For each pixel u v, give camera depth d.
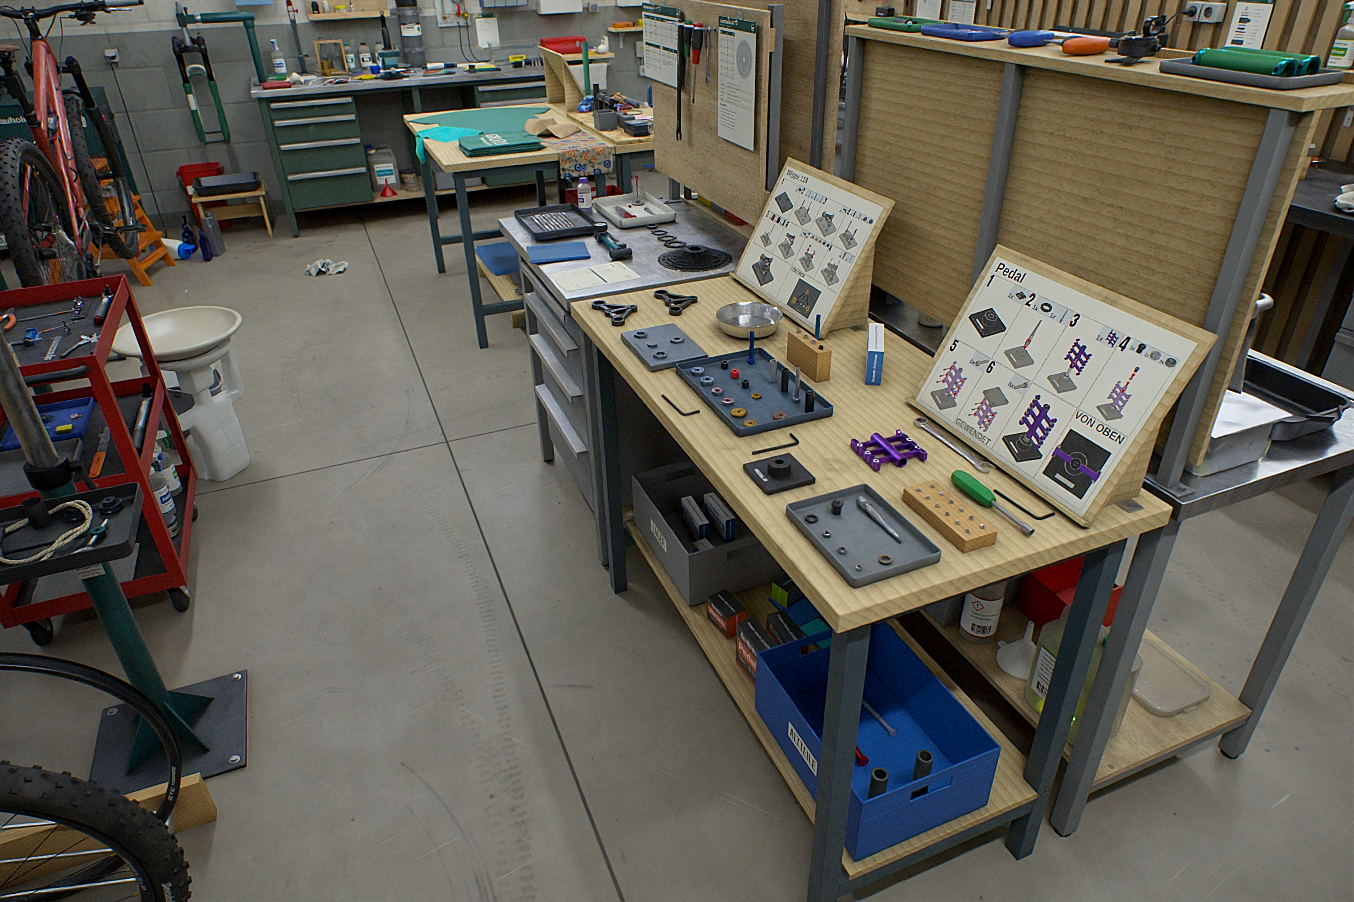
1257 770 2.009
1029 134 1.541
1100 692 1.662
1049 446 1.399
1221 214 1.245
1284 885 1.771
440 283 4.883
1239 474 1.443
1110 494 1.302
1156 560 1.480
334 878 1.825
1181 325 1.263
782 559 1.303
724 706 2.205
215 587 2.647
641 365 1.846
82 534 1.636
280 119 5.803
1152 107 1.309
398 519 2.934
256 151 5.910
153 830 1.374
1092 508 1.316
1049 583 2.253
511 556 2.749
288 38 5.679
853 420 1.624
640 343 1.904
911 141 1.843
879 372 1.727
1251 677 1.930
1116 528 1.333
